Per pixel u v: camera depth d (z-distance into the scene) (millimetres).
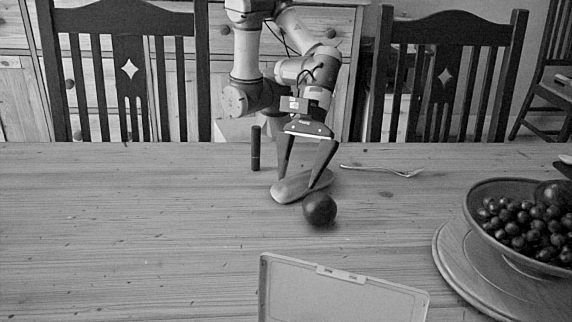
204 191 941
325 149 919
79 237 787
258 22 1080
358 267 754
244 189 956
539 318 640
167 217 853
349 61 2350
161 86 1182
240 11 1041
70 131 1205
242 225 842
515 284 700
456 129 3137
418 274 746
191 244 785
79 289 679
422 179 1035
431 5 2725
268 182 987
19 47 2153
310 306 564
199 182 972
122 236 795
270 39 2255
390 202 940
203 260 750
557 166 1121
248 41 1096
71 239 781
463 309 682
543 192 696
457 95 3032
